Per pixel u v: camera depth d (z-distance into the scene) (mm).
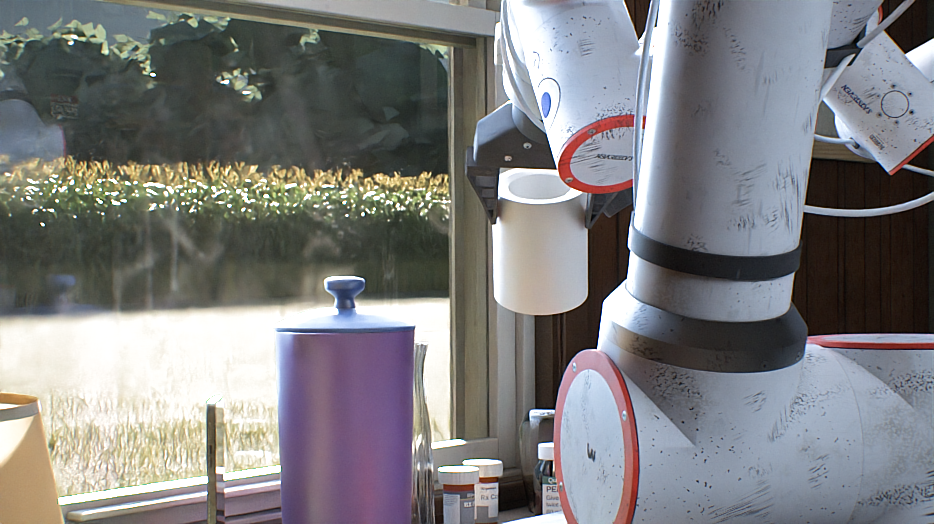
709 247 1024
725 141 1007
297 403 1730
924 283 3246
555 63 1306
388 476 1734
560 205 1571
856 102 1664
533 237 1580
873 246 3076
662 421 1040
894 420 1085
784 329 1048
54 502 1288
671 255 1032
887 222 3121
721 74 998
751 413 1042
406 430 1754
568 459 1118
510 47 1380
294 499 1738
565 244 1588
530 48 1335
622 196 1616
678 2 1007
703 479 1045
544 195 1634
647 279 1049
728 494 1053
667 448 1037
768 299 1040
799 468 1063
